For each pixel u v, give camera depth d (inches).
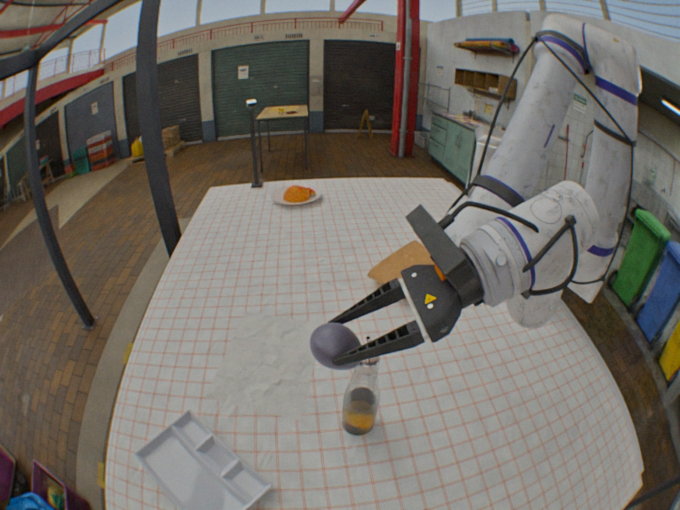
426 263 36.18
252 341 28.25
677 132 60.59
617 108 13.11
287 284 35.50
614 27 32.96
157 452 16.95
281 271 37.47
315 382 24.89
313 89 222.87
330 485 17.17
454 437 20.07
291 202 52.95
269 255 40.20
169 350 26.33
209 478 16.26
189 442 18.16
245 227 46.24
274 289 34.71
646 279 65.12
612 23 32.42
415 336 12.68
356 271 37.77
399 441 20.21
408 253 37.09
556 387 22.42
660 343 54.48
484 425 20.60
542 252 11.23
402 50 153.20
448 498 15.59
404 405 22.97
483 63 139.75
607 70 11.73
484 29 125.67
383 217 49.46
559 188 12.22
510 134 17.76
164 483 14.71
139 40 31.54
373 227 46.70
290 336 29.09
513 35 103.19
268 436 20.33
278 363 26.36
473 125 140.81
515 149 17.30
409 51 150.65
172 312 30.70
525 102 16.96
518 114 17.43
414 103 174.62
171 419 20.19
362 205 52.92
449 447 19.36
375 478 17.64
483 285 12.52
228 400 22.68
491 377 24.64
